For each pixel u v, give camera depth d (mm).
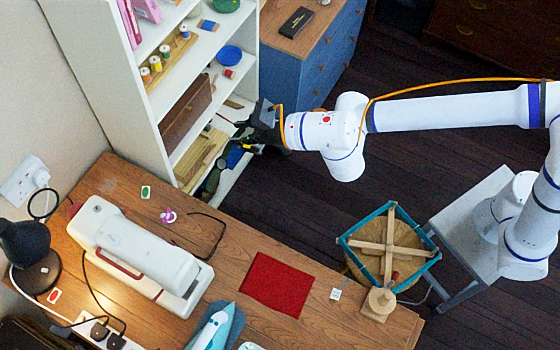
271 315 1402
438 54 2902
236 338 1362
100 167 1616
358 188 2447
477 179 2495
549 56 2520
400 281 1797
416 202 2420
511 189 1526
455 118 1161
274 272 1462
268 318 1398
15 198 1303
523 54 2602
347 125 1121
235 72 1762
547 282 2236
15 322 1481
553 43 2442
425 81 2796
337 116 1139
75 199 1556
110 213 1234
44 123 1325
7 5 1014
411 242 1872
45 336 1508
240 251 1492
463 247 1716
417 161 2534
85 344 2041
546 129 2666
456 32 2725
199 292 1358
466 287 2012
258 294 1428
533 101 1053
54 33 1158
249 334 1374
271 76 1980
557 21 2332
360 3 2258
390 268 1760
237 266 1469
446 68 2851
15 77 1142
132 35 1086
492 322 2141
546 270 1414
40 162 1336
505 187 1584
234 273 1458
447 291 2206
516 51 2611
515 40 2557
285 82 1965
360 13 2227
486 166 2534
